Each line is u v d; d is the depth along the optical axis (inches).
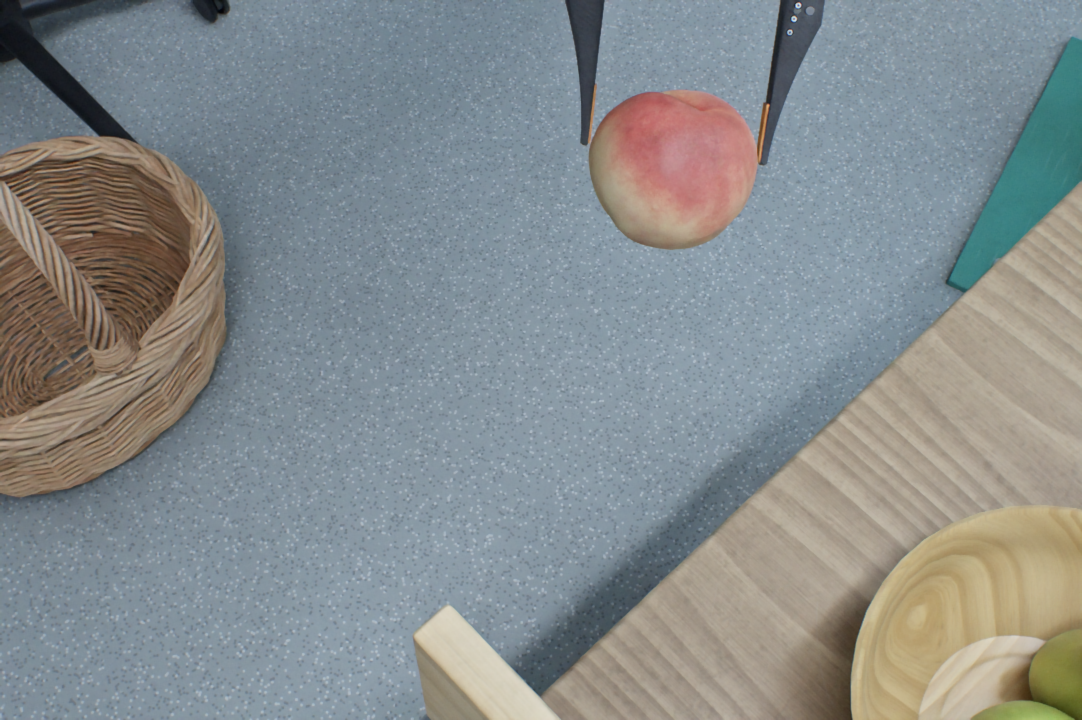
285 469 63.27
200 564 60.99
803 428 64.95
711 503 63.03
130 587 60.40
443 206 70.37
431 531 62.03
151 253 67.93
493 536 61.99
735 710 29.33
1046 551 29.26
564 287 68.27
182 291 58.67
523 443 64.21
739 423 64.99
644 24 76.50
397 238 69.38
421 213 70.13
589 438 64.42
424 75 74.37
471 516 62.42
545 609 60.45
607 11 76.88
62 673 58.51
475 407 65.02
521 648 59.59
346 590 60.61
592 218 70.26
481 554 61.57
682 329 67.32
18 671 58.49
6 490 60.06
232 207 70.01
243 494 62.63
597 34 26.27
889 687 28.51
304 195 70.47
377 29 75.82
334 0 76.74
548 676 59.04
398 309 67.43
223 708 58.01
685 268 68.99
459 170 71.46
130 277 67.55
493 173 71.42
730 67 75.20
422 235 69.50
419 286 68.08
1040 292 34.51
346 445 63.92
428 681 20.43
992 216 70.40
